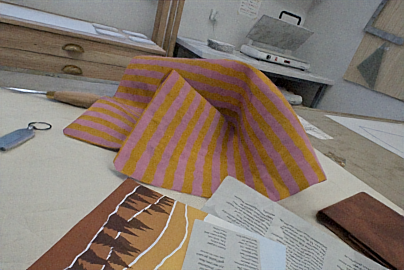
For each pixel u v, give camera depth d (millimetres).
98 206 198
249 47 2193
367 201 301
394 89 1894
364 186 366
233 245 200
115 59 1495
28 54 1314
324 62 2423
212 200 239
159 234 191
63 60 1390
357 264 212
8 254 150
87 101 335
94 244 169
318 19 2495
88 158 251
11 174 205
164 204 221
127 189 224
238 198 244
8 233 161
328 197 310
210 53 1683
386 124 838
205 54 1663
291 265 199
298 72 2152
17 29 1246
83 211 192
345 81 2238
